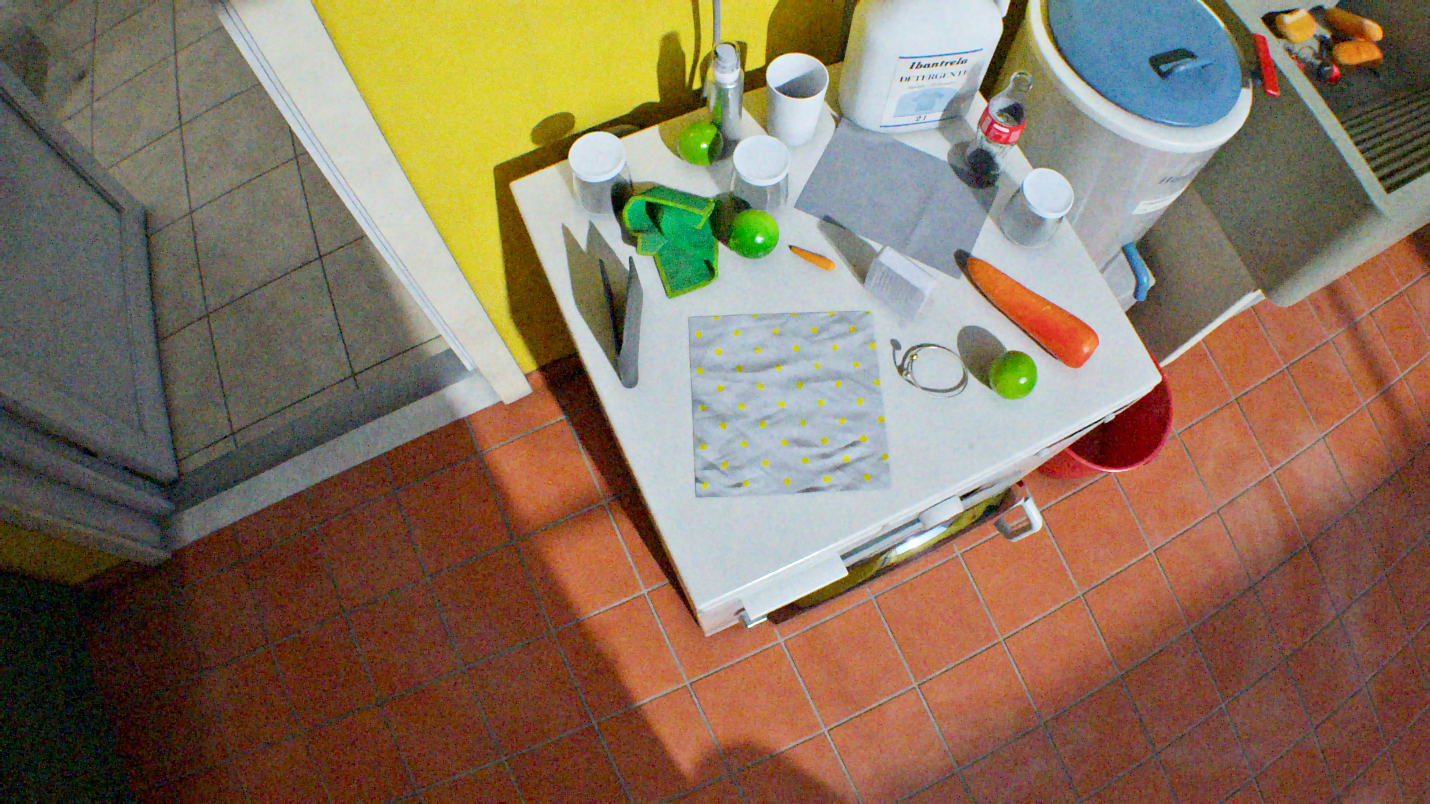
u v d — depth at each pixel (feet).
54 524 4.177
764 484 2.994
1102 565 5.719
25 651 4.232
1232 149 4.291
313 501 5.713
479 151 3.450
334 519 5.687
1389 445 6.035
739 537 2.942
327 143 2.882
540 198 3.308
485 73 3.035
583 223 3.278
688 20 3.269
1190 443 5.998
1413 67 4.860
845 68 3.223
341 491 5.742
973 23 2.833
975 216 3.330
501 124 3.357
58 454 4.316
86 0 7.273
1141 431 5.441
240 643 5.387
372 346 6.065
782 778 5.270
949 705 5.427
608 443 5.898
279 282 6.207
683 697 5.414
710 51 3.519
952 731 5.376
